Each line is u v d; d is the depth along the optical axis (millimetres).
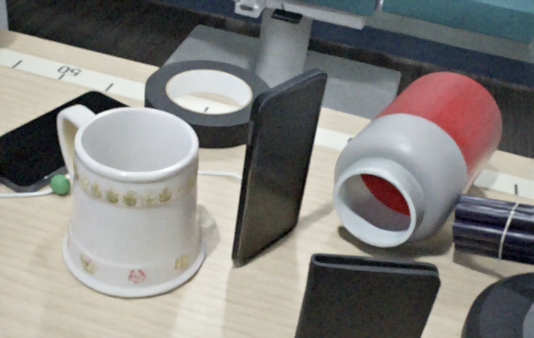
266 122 459
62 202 563
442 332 503
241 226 502
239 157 641
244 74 712
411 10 2039
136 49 2688
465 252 550
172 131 505
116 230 465
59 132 519
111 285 487
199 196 590
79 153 454
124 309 483
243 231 505
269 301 506
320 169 642
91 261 484
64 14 2846
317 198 608
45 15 2819
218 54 2632
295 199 546
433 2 2009
